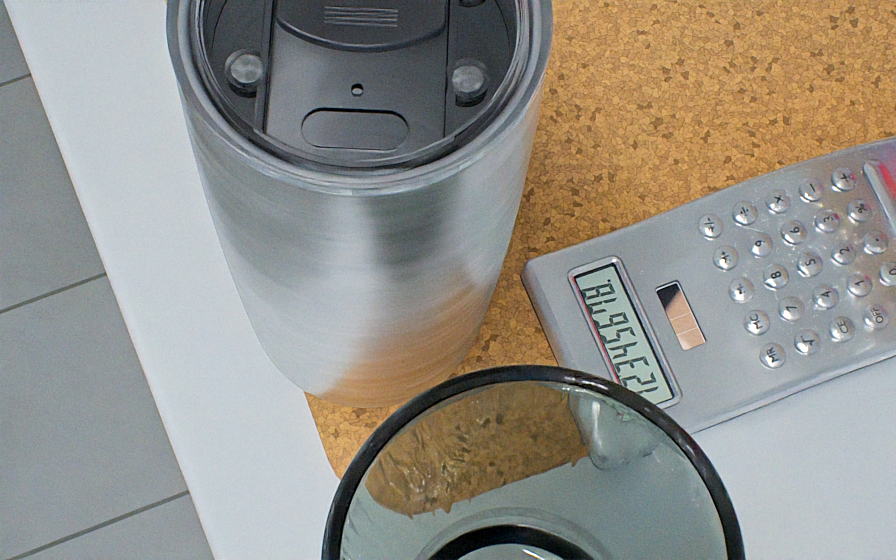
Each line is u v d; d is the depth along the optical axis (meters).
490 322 0.501
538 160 0.520
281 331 0.438
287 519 0.482
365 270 0.383
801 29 0.539
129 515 1.424
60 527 1.419
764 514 0.487
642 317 0.491
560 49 0.534
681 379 0.484
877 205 0.502
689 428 0.480
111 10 0.540
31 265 1.502
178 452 0.489
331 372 0.453
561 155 0.521
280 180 0.350
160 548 1.415
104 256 0.511
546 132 0.524
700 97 0.530
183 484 1.435
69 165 0.521
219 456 0.488
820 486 0.490
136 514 1.425
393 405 0.491
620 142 0.523
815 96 0.531
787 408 0.498
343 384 0.462
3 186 1.529
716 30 0.538
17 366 1.469
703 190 0.518
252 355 0.500
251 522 0.482
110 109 0.527
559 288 0.493
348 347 0.431
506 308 0.503
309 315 0.414
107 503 1.427
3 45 1.581
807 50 0.537
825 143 0.525
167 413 0.493
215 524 0.481
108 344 1.478
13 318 1.484
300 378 0.472
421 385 0.474
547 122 0.525
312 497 0.485
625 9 0.540
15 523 1.419
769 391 0.481
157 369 0.497
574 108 0.527
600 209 0.515
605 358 0.485
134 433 1.450
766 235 0.495
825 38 0.538
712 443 0.494
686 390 0.483
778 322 0.487
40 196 1.527
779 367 0.483
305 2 0.364
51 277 1.499
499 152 0.358
